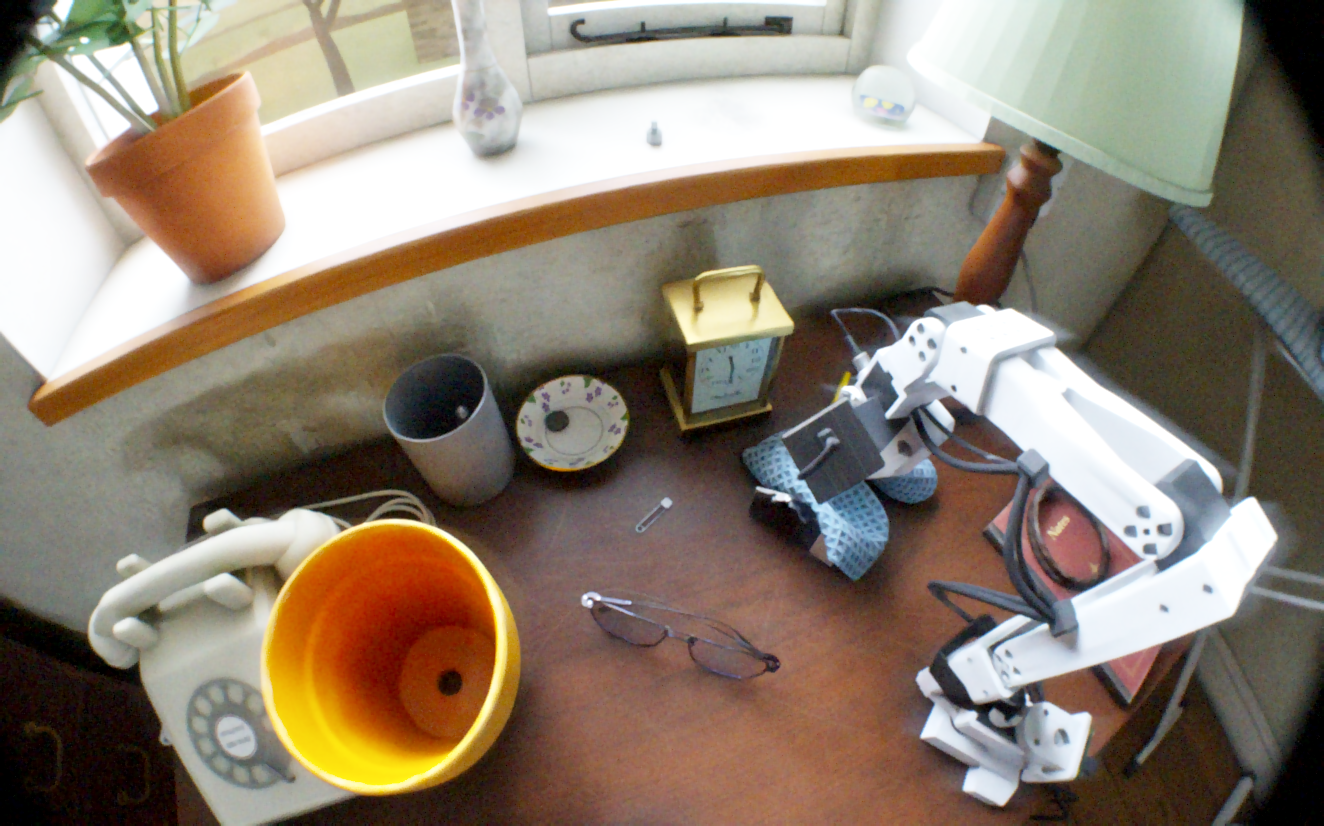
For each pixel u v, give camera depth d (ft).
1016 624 0.741
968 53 0.724
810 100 1.531
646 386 1.559
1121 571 1.074
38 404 0.781
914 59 0.878
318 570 0.798
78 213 0.953
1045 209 1.683
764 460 1.275
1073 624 0.508
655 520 1.290
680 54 1.549
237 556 0.813
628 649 1.093
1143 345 3.032
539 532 1.272
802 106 1.486
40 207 0.786
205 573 0.788
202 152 0.754
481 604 0.897
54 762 1.099
